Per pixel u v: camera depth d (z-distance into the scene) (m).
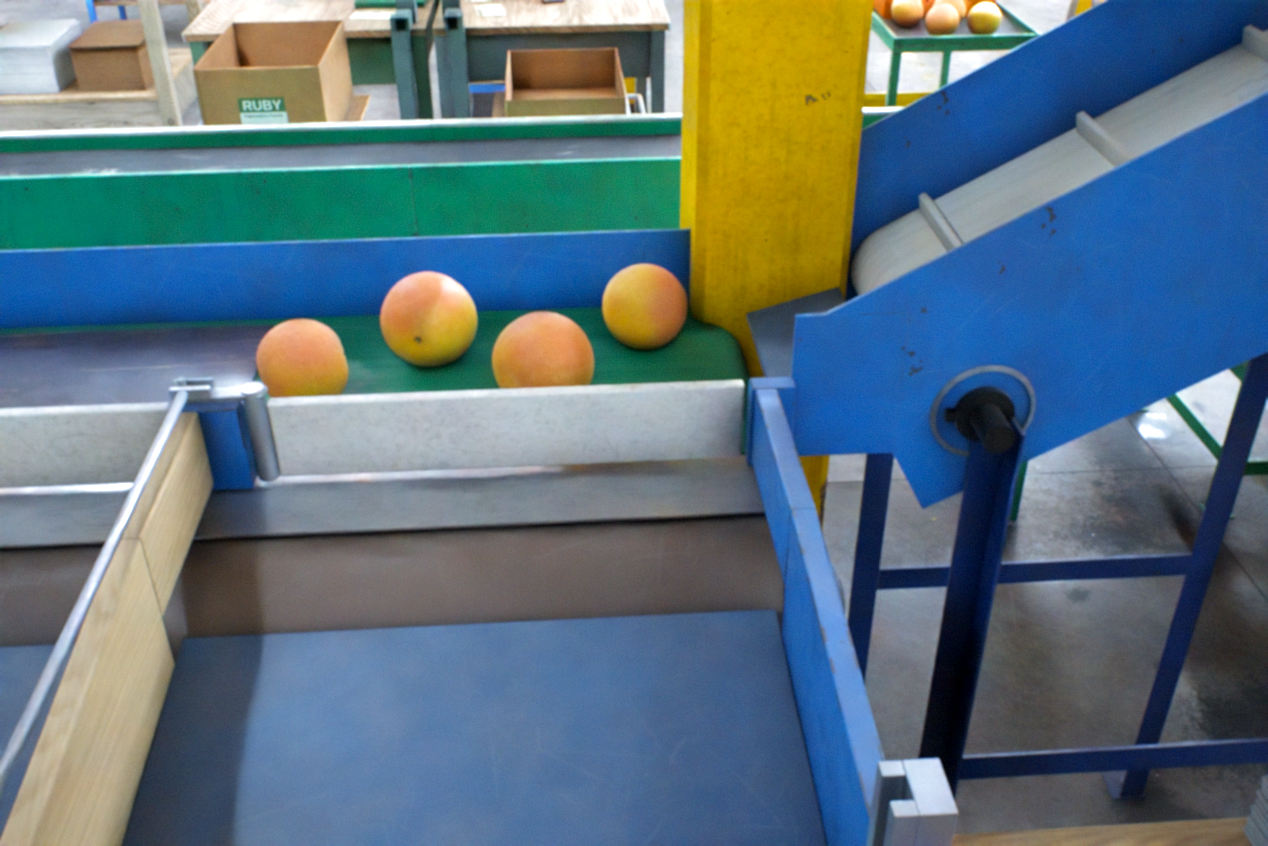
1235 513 2.842
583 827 0.945
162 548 1.057
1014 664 2.425
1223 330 1.224
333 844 0.934
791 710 1.035
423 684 1.056
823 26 1.334
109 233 2.291
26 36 5.012
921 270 1.166
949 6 3.658
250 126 2.654
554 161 2.278
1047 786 2.166
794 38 1.339
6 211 2.255
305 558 1.152
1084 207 1.142
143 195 2.257
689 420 1.226
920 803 0.683
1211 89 1.383
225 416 1.181
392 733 1.016
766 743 1.008
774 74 1.358
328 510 1.207
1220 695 2.350
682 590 1.138
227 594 1.123
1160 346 1.229
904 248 1.455
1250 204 1.152
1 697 1.045
